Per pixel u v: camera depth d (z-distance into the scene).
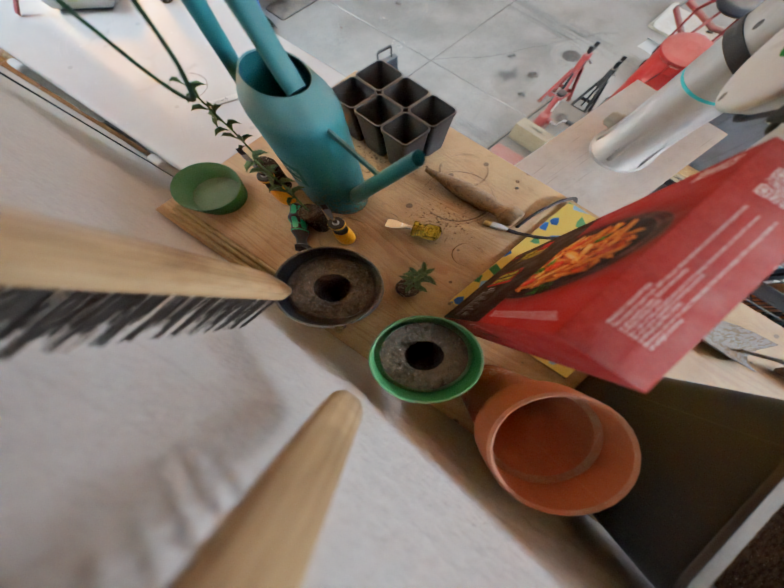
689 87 0.273
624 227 0.128
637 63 1.390
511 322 0.125
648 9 1.439
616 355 0.086
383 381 0.190
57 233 0.054
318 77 0.169
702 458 0.157
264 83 0.198
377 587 0.074
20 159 0.203
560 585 0.131
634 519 0.155
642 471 0.173
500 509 0.167
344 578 0.071
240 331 0.168
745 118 0.165
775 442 0.140
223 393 0.107
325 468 0.068
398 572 0.083
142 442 0.071
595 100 1.270
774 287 0.943
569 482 0.175
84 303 0.069
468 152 0.333
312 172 0.227
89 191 0.237
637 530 0.150
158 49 0.412
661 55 0.941
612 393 0.246
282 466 0.061
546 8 1.439
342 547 0.079
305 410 0.133
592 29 1.420
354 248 0.315
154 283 0.067
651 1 1.447
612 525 0.164
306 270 0.208
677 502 0.148
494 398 0.181
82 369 0.079
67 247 0.052
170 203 0.322
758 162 0.096
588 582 0.152
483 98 1.359
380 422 0.174
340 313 0.203
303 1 1.431
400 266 0.312
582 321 0.087
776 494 0.123
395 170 0.157
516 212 0.282
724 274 0.090
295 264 0.206
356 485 0.106
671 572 0.128
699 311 0.088
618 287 0.089
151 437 0.073
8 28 0.417
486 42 1.407
